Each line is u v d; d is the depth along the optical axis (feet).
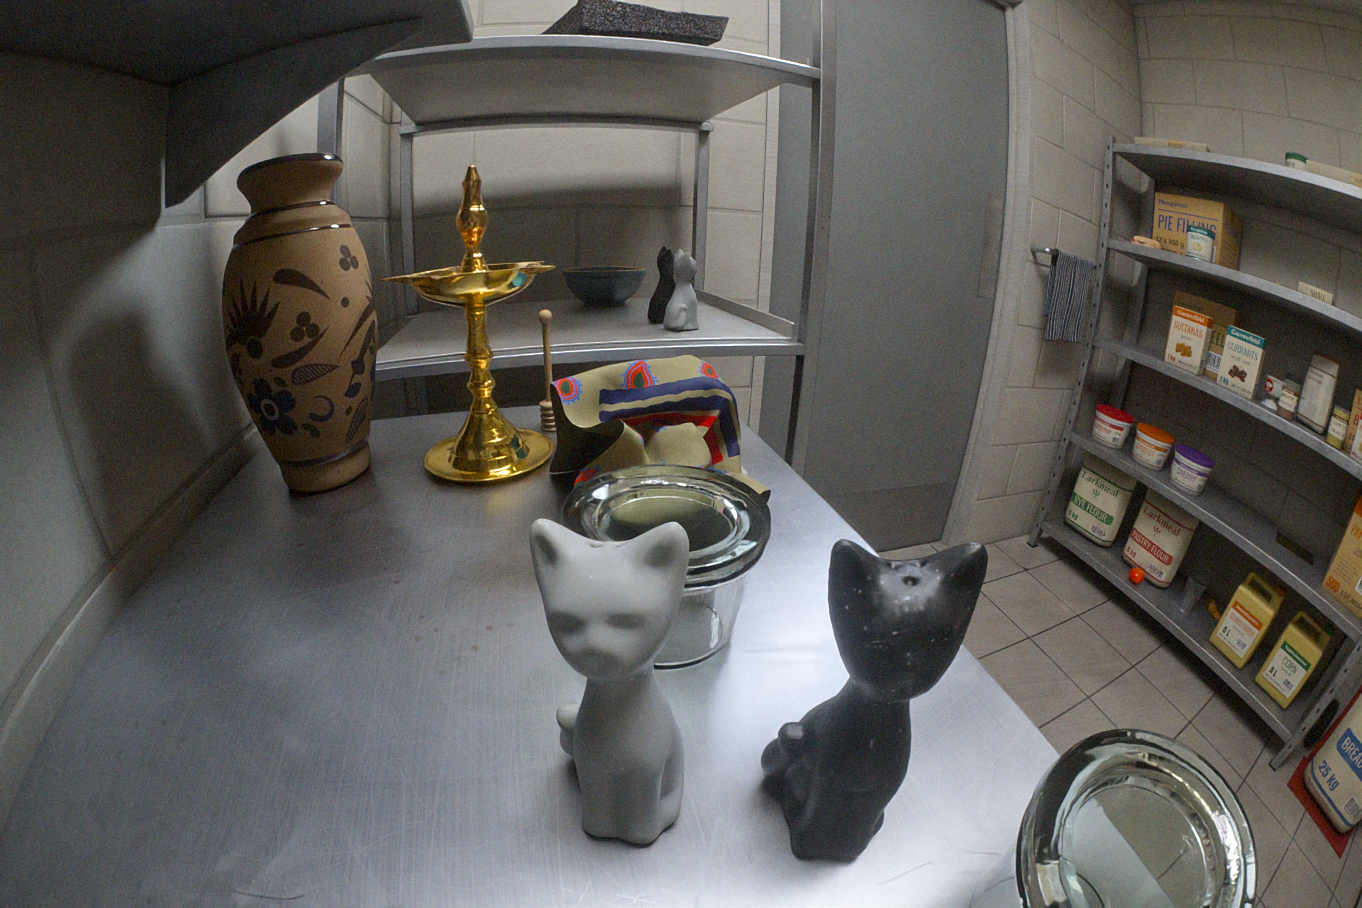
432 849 0.445
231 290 0.852
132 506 0.782
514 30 2.654
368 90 2.204
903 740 0.401
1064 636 4.457
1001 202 4.356
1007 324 4.784
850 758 0.402
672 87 2.152
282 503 1.107
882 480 5.507
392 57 1.275
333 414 1.084
